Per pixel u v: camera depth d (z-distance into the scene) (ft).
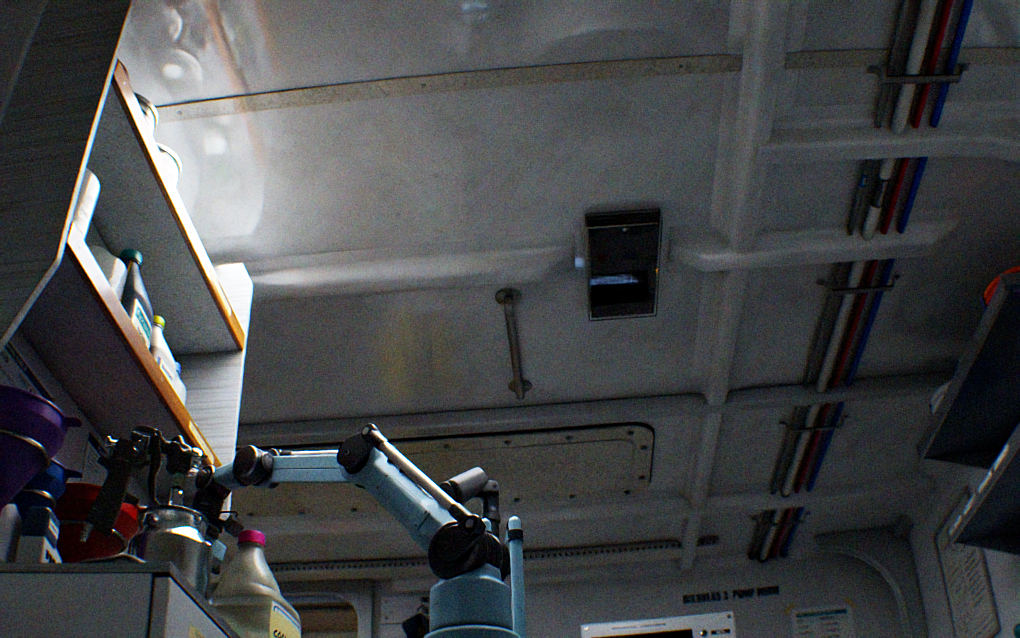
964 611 9.880
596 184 6.857
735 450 10.003
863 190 6.880
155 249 5.870
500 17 5.693
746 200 6.818
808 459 10.090
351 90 6.063
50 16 5.017
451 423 9.065
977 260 7.672
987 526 8.118
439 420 9.088
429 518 4.479
